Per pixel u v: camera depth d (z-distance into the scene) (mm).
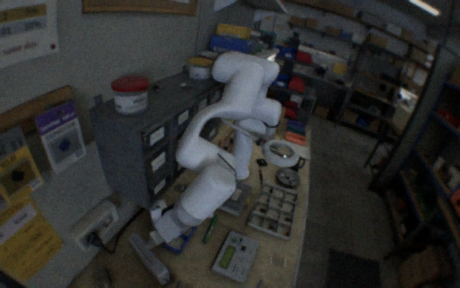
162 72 605
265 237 702
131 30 421
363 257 1347
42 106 273
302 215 807
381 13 2688
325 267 1297
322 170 2415
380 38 2686
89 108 394
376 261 1294
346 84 3309
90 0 280
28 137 268
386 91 3332
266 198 873
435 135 1468
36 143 287
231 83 482
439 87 1263
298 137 1378
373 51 2918
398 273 1146
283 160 637
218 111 431
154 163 440
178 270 554
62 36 269
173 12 515
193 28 665
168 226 407
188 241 653
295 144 1304
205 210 375
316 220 1722
